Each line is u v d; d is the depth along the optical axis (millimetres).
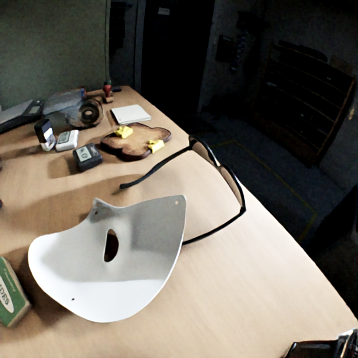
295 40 1624
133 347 93
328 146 1851
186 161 305
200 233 202
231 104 2817
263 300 136
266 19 1813
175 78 2057
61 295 94
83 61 515
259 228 212
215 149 1895
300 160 2025
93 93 574
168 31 1531
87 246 164
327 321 93
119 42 1297
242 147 2014
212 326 117
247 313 126
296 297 133
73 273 129
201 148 240
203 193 252
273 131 2280
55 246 146
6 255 118
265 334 104
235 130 2354
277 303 131
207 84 2393
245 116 2866
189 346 99
